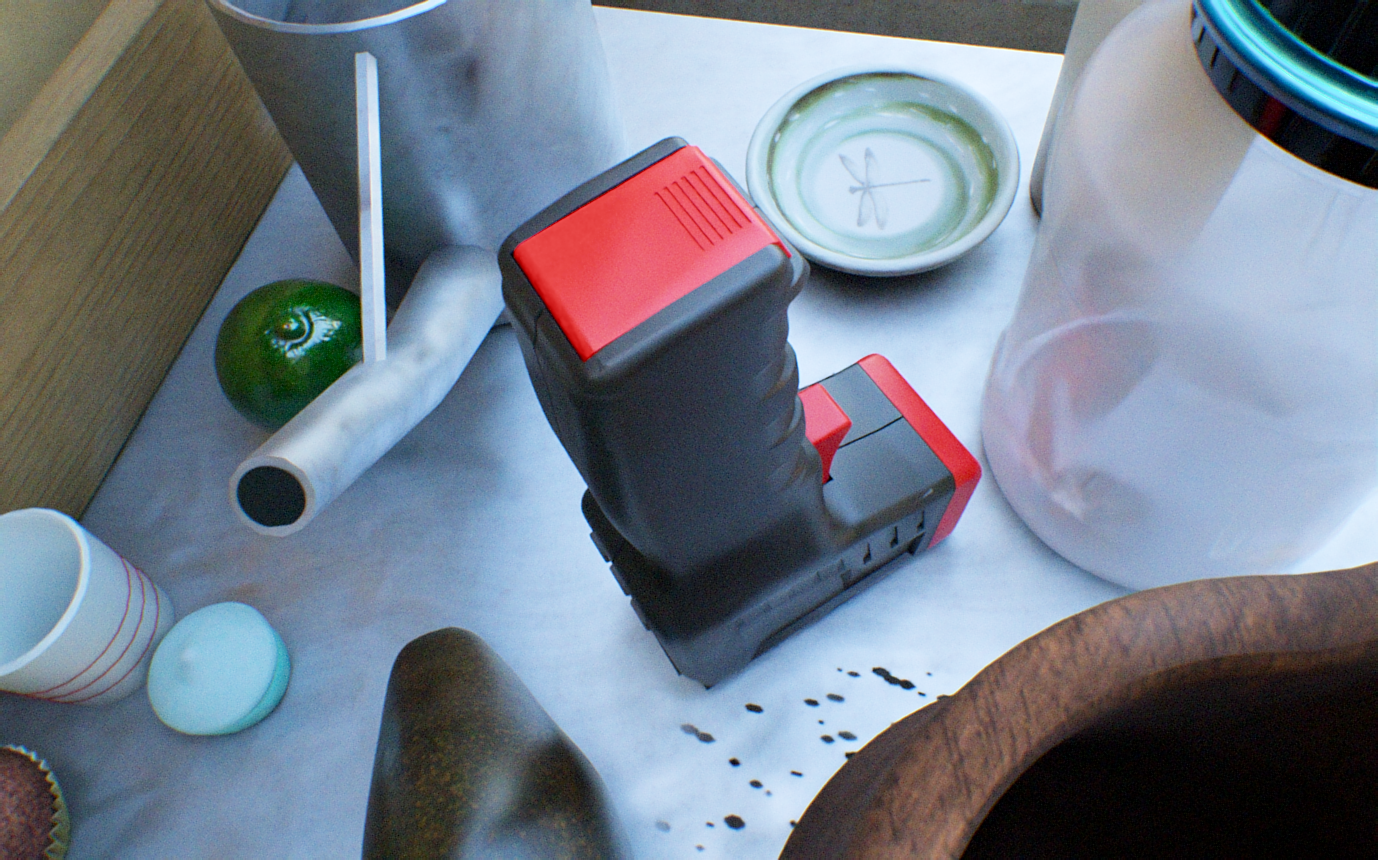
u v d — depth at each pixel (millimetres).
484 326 296
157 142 338
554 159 309
